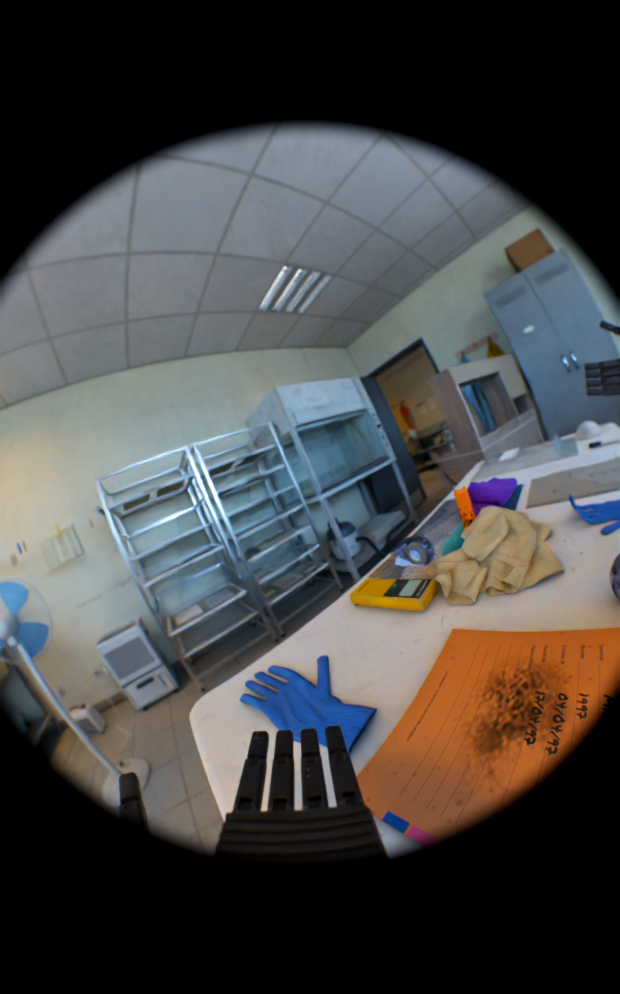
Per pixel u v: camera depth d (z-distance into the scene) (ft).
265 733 0.508
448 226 4.780
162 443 6.779
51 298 2.863
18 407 4.465
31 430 4.680
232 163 2.208
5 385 3.692
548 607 0.732
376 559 8.161
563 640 0.539
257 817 0.225
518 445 5.189
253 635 6.499
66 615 4.533
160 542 6.300
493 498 1.776
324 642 1.331
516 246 4.127
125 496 5.995
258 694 1.071
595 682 0.345
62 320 3.497
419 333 9.021
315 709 0.848
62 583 4.660
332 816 0.227
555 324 4.367
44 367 4.228
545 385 5.329
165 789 2.101
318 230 4.410
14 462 4.333
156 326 5.495
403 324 9.351
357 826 0.201
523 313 4.933
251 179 2.641
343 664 1.087
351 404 8.036
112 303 3.988
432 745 0.494
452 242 5.547
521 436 5.251
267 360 9.324
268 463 8.156
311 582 8.360
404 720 0.627
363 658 1.070
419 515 10.354
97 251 2.654
